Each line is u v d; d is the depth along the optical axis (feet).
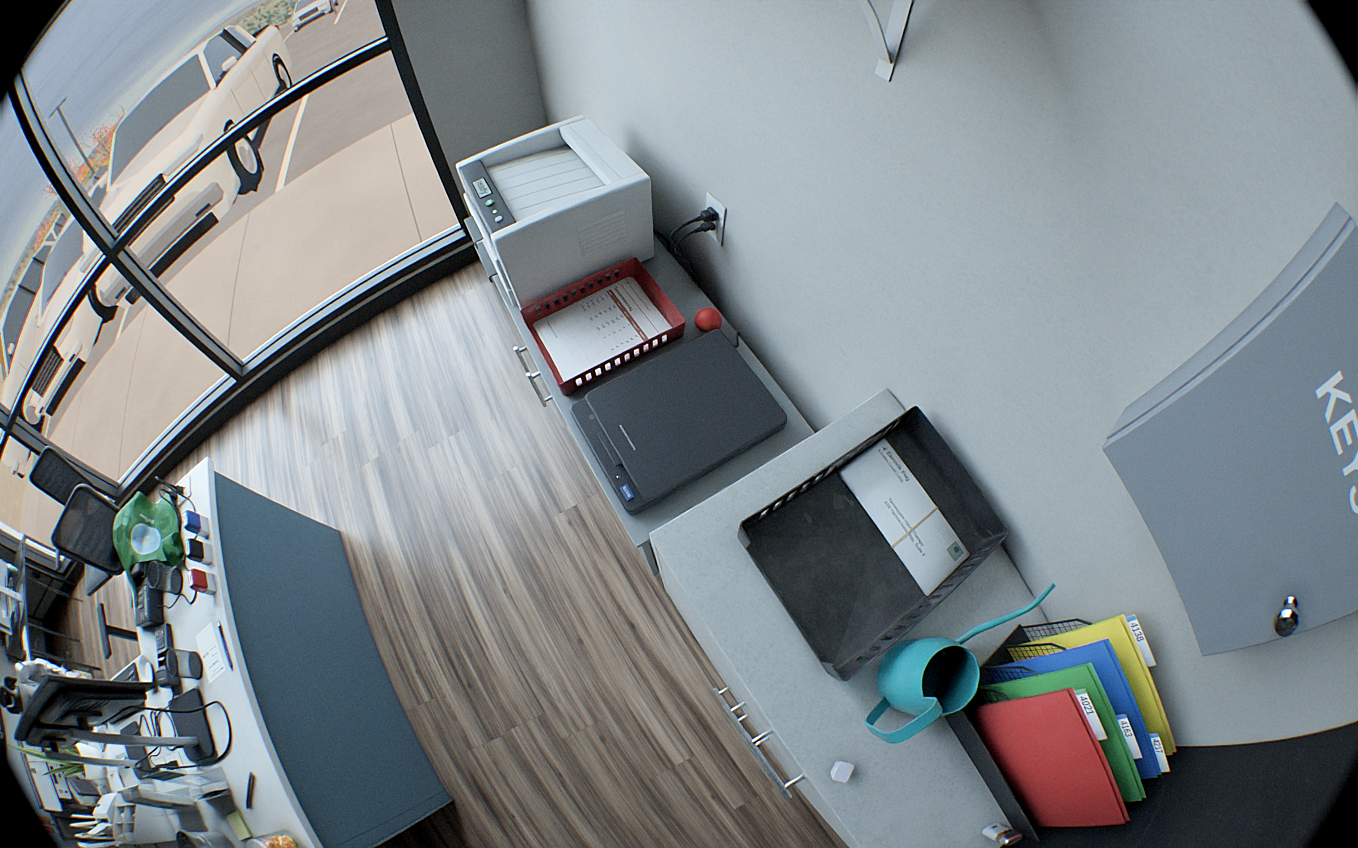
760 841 3.812
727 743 4.347
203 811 1.473
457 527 5.308
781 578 2.083
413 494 5.462
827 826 3.860
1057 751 1.220
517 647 4.747
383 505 5.382
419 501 5.426
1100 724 1.047
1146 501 0.993
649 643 4.821
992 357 1.746
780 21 1.655
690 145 3.018
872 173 1.822
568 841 3.771
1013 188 1.251
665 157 3.435
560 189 3.376
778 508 2.214
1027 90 0.968
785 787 1.839
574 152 3.678
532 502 5.470
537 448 5.761
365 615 4.752
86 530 2.198
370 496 5.424
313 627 3.603
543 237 3.114
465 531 5.291
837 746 1.752
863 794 1.638
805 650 1.953
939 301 1.883
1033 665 1.588
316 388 6.117
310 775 2.268
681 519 2.211
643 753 4.289
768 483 2.289
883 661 1.874
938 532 2.141
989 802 1.539
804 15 1.523
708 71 2.339
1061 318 1.333
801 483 2.067
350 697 3.516
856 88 1.590
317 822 1.944
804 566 2.106
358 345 6.448
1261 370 0.498
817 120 1.905
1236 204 0.506
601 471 3.167
